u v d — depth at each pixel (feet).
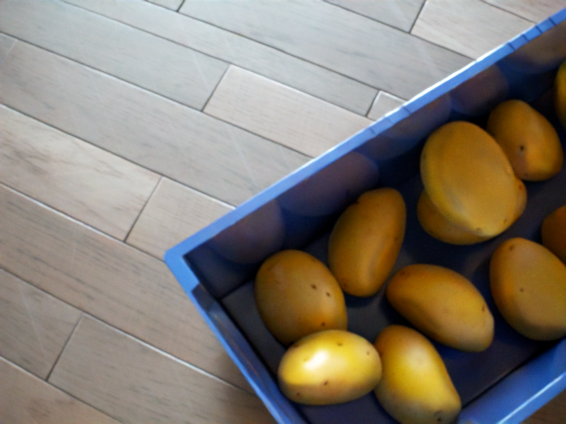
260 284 1.806
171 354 1.917
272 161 2.076
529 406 1.338
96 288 1.976
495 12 2.213
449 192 1.673
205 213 2.033
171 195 2.052
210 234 1.463
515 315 1.774
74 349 1.925
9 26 2.246
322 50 2.181
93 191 2.063
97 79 2.172
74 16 2.247
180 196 2.050
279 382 1.584
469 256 1.972
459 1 2.227
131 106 2.140
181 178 2.067
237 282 1.903
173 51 2.194
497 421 1.357
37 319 1.952
